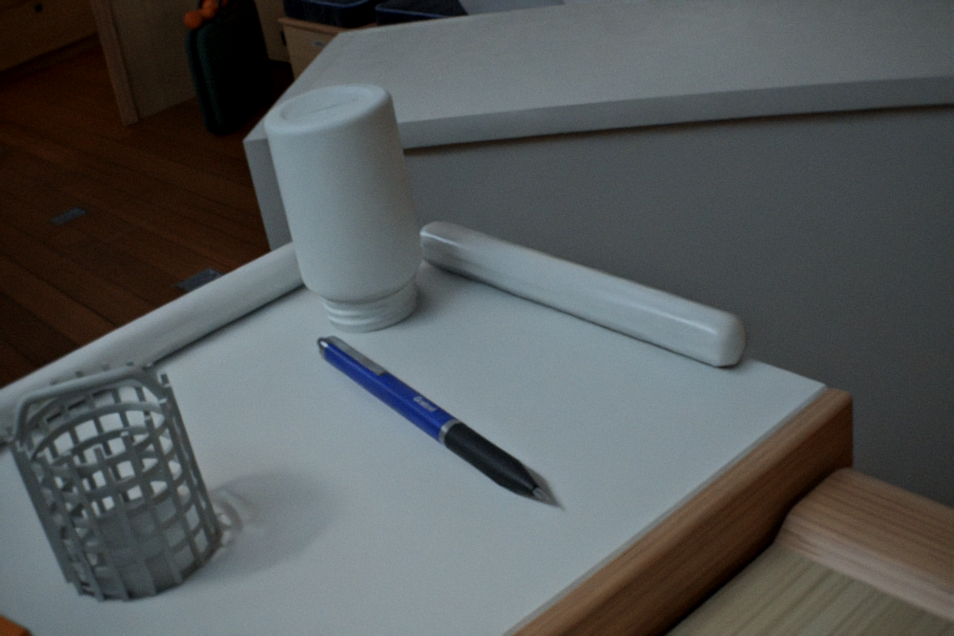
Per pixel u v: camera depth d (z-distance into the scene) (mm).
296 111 464
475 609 335
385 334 481
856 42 1144
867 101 1057
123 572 356
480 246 495
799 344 1203
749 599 355
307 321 501
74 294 2854
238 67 3728
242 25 3757
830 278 1164
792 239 1151
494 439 406
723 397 405
